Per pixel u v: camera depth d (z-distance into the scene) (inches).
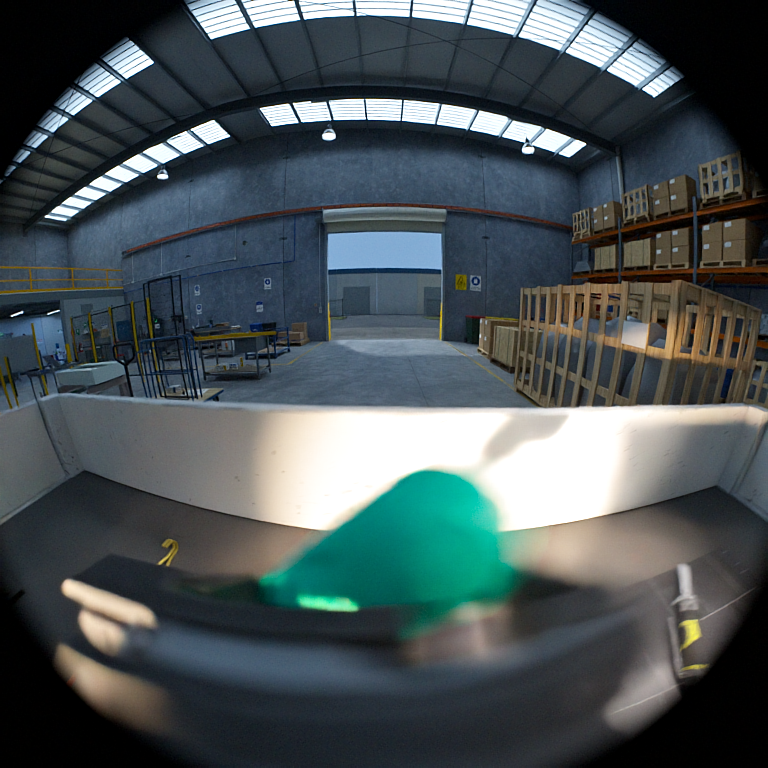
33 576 7.74
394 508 2.58
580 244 361.85
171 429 16.93
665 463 15.28
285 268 387.34
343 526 2.90
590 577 2.17
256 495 17.91
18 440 13.23
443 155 329.74
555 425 14.90
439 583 2.05
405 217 349.05
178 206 346.10
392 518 2.50
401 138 322.02
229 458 17.13
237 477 17.57
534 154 318.25
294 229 366.02
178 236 363.34
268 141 319.31
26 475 13.62
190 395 142.70
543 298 393.81
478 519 2.29
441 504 2.43
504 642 2.47
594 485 16.10
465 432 15.37
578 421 14.73
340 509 17.63
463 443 15.58
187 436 16.95
